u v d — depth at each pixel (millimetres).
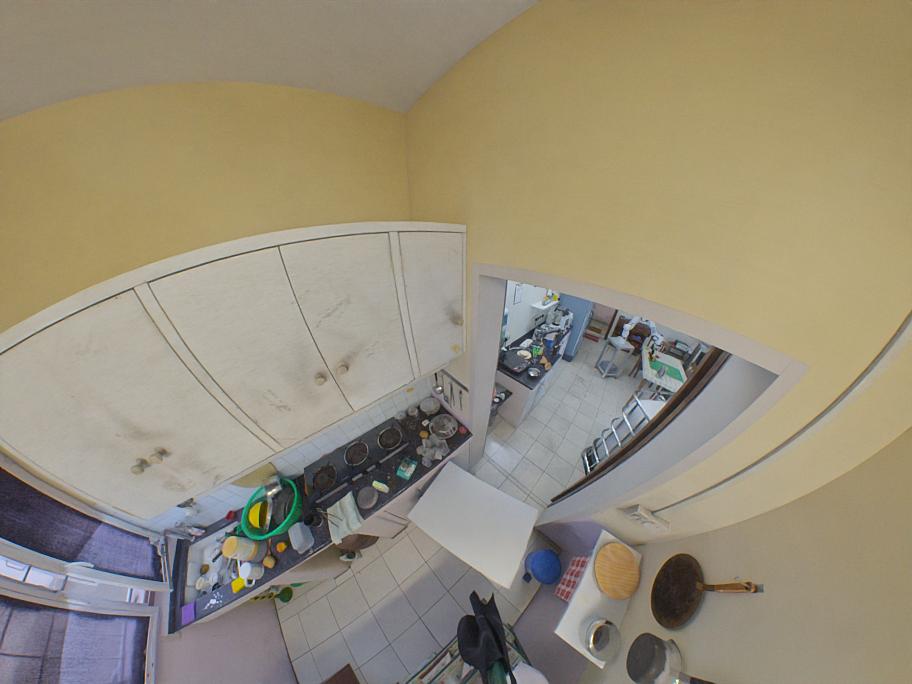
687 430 346
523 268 511
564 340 3037
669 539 351
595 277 373
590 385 2884
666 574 250
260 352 298
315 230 298
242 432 294
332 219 584
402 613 651
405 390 1326
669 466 342
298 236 278
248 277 235
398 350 613
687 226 195
